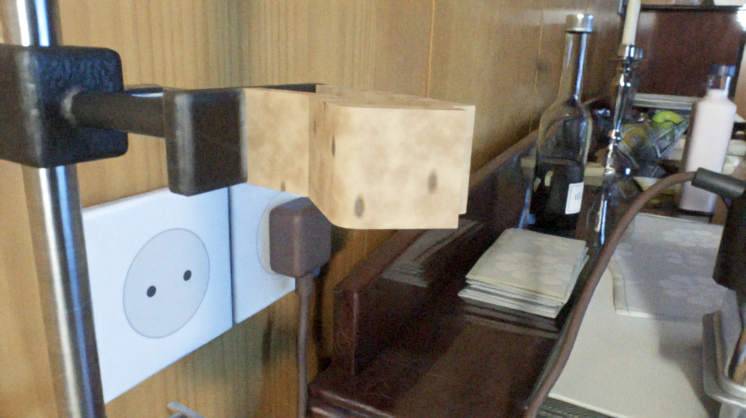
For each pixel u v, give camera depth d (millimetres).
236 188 281
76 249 140
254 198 295
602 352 377
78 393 149
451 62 552
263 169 93
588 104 1244
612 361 366
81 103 118
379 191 73
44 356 212
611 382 342
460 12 551
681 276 513
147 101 110
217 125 87
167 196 241
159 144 244
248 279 302
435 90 526
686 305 452
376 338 380
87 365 149
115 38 216
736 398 289
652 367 360
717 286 494
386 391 347
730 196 313
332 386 350
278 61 309
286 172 90
